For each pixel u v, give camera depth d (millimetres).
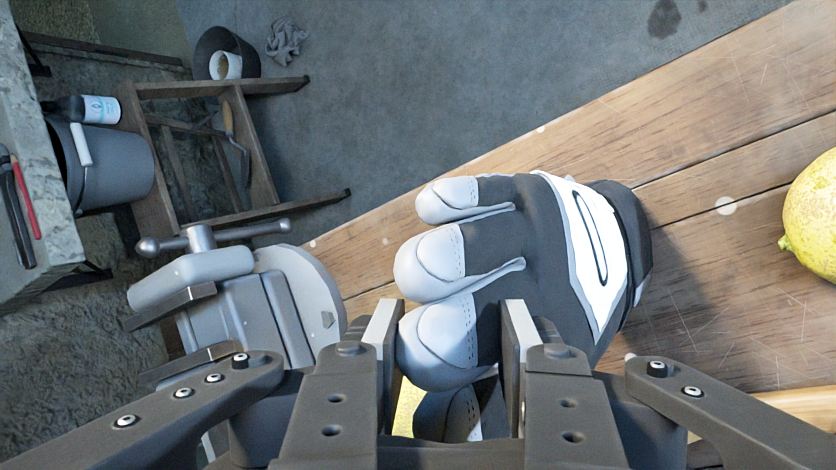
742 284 296
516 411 115
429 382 123
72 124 1054
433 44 1362
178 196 1643
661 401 89
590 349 217
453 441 126
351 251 446
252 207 1791
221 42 1718
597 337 222
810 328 281
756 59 282
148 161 1211
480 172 375
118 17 2097
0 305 1054
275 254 472
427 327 124
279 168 1704
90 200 1118
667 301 318
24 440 1118
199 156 1753
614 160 326
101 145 1119
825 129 269
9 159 952
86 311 1305
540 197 192
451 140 1363
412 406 347
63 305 1266
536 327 134
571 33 1175
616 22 1122
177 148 1702
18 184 931
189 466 84
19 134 945
